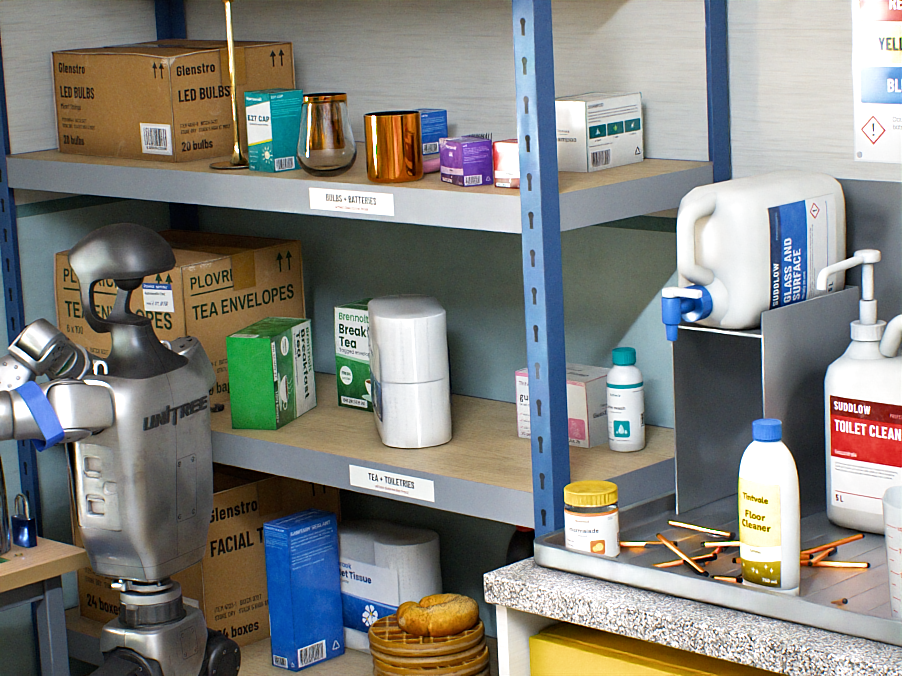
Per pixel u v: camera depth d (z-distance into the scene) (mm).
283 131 3404
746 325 2977
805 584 2777
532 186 2980
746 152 3250
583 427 3314
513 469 3214
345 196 3234
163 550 3152
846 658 2527
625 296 3453
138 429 3084
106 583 3895
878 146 3092
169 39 3965
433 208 3117
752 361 3195
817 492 3078
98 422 3054
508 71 3541
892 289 3114
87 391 3053
